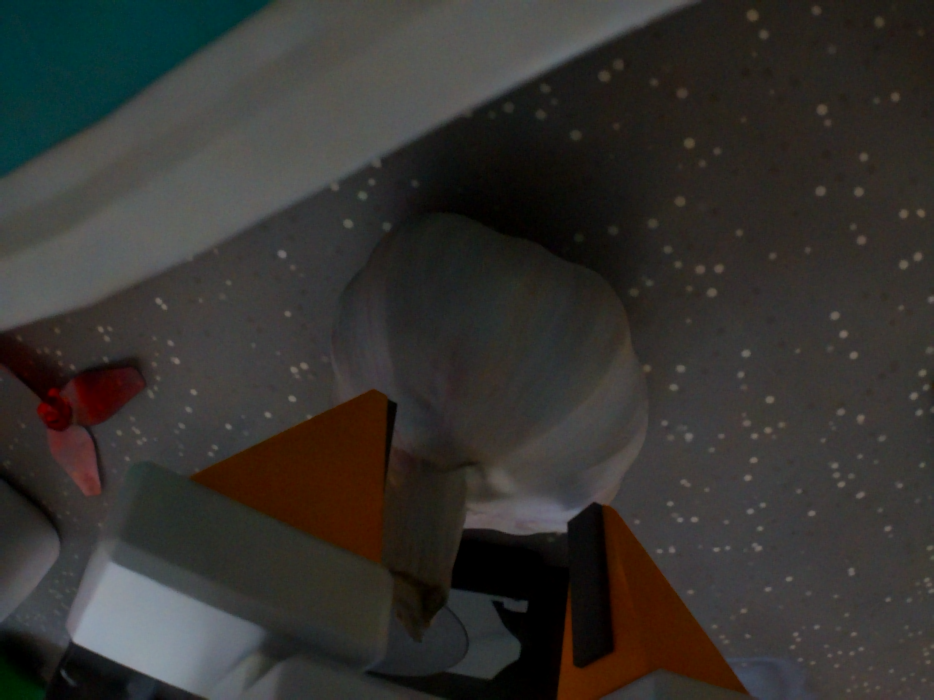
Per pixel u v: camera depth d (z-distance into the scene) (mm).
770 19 106
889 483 161
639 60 116
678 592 198
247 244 153
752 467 165
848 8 101
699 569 191
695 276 138
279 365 173
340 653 69
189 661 73
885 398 146
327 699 55
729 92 116
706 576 192
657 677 91
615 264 140
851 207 123
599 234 137
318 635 68
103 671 250
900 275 128
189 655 72
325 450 90
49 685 254
